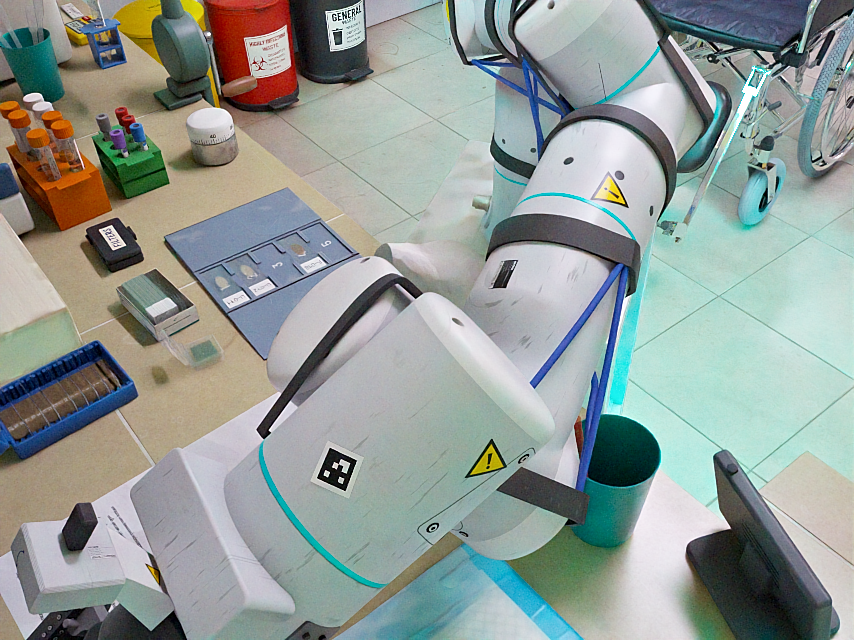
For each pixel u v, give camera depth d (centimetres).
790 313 220.0
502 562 70.5
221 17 283.2
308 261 100.7
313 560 39.7
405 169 275.4
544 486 52.9
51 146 110.4
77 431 83.0
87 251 104.0
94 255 103.4
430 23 355.8
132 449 81.1
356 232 105.1
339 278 51.4
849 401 197.7
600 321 58.8
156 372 88.5
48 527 36.2
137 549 39.8
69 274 100.9
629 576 69.7
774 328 216.1
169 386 87.0
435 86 315.6
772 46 211.2
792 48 215.5
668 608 67.6
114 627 43.4
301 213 107.3
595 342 58.4
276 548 39.8
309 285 97.3
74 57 143.3
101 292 98.3
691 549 70.2
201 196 111.9
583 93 72.8
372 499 39.3
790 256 236.8
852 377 203.1
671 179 66.4
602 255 59.3
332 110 305.0
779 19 220.4
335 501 39.4
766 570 64.3
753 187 234.4
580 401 57.3
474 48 107.6
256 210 108.1
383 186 268.7
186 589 38.5
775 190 245.3
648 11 71.5
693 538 72.1
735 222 249.0
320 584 40.1
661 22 70.8
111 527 74.8
